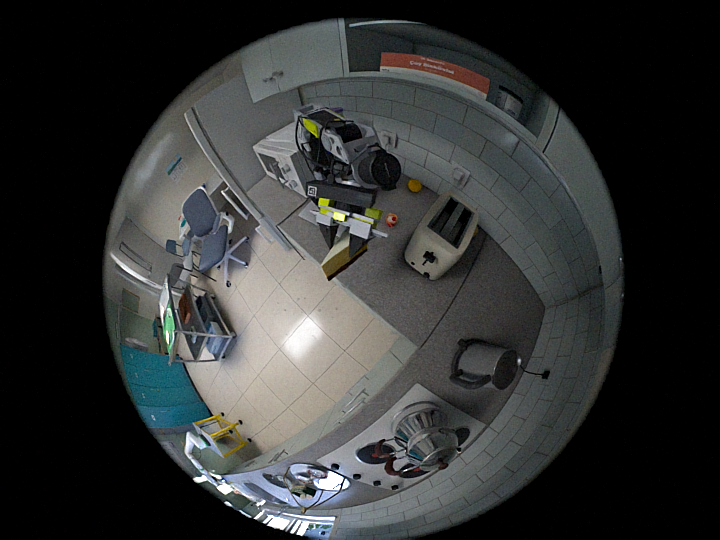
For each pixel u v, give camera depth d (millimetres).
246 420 1080
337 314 1453
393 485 281
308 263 1597
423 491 186
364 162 233
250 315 1463
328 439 411
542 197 248
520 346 469
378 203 676
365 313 1449
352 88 359
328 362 1335
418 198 683
